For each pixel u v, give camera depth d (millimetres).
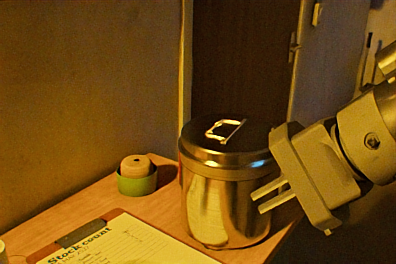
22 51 718
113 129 1002
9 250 721
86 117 910
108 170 1023
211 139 750
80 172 935
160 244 795
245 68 1587
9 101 720
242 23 1469
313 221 403
